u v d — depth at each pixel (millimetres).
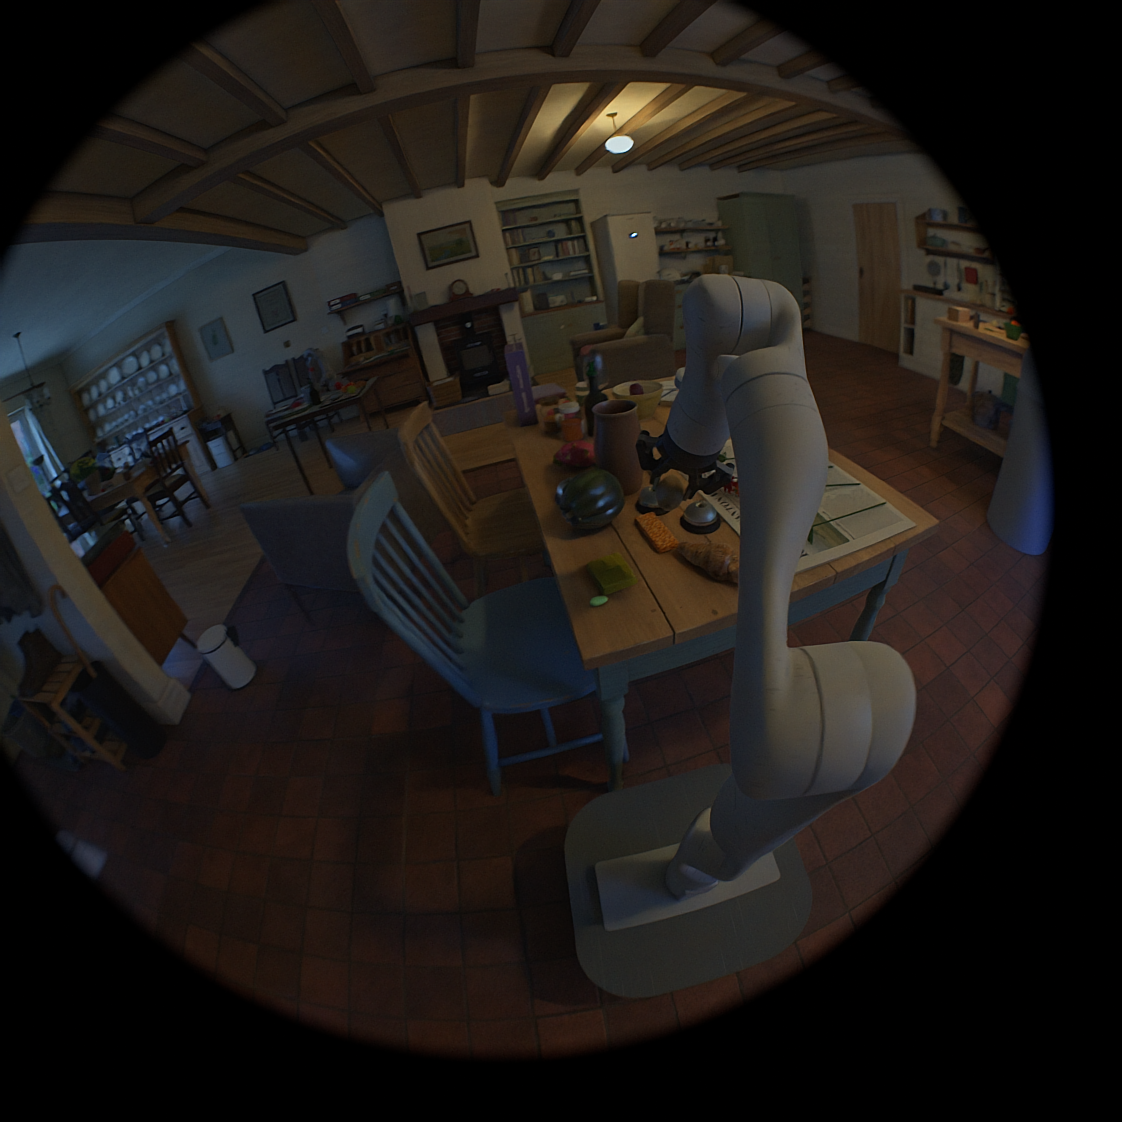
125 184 1271
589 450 1057
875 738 135
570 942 650
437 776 1159
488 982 580
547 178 4360
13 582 912
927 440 1972
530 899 775
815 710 156
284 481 4006
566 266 4932
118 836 895
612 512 803
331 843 975
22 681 975
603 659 588
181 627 1812
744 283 273
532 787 1071
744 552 231
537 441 1328
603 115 2499
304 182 2621
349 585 1601
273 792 1148
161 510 4374
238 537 3089
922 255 2608
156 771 1213
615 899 548
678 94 1880
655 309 2974
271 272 4588
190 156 1312
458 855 917
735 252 4638
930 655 922
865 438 2210
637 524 826
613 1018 441
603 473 819
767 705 171
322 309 4937
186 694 1581
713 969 368
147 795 1099
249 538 3017
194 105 992
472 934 706
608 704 736
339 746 1307
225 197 2215
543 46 1361
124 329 4517
